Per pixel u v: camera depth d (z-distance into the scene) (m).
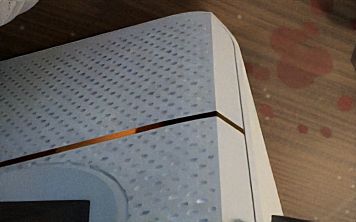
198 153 0.153
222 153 0.153
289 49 0.251
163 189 0.145
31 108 0.200
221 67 0.195
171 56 0.204
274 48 0.251
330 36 0.249
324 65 0.255
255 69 0.255
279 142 0.270
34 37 0.248
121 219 0.139
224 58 0.203
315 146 0.271
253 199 0.146
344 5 0.244
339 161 0.274
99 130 0.176
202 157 0.152
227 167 0.150
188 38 0.213
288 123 0.266
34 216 0.096
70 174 0.162
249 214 0.140
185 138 0.161
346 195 0.282
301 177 0.278
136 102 0.184
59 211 0.109
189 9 0.244
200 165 0.150
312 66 0.255
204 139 0.158
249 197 0.146
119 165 0.158
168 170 0.150
